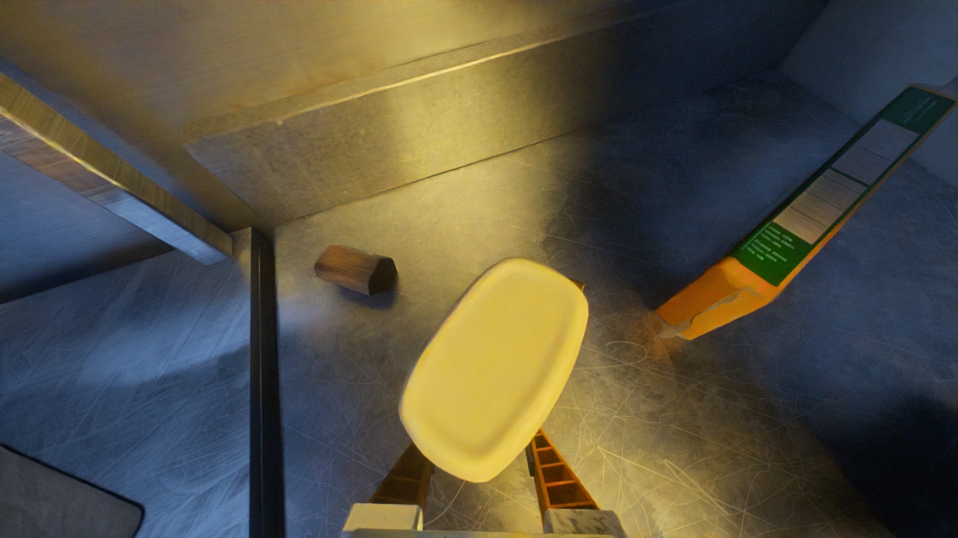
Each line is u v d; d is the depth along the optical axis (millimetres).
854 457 186
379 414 218
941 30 263
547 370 84
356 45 225
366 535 84
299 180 274
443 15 227
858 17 304
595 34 253
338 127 246
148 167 246
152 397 236
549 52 253
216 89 219
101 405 236
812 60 346
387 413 218
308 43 214
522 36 250
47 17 167
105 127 215
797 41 352
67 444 225
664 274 251
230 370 241
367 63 237
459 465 76
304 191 285
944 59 266
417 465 125
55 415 235
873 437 190
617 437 200
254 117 226
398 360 235
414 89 241
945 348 210
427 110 259
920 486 178
